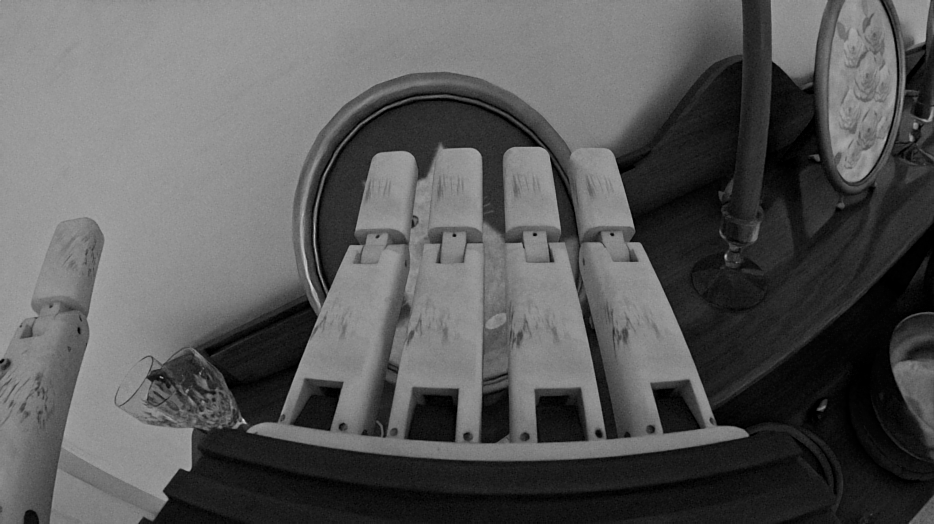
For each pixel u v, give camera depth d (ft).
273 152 0.938
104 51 0.610
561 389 0.172
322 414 0.172
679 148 1.017
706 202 1.069
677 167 1.060
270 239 1.096
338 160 0.538
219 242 1.050
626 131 1.157
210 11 0.665
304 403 0.179
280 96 0.853
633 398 0.165
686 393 0.166
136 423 1.494
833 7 0.492
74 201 0.799
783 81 0.932
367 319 0.214
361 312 0.218
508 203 0.286
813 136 1.091
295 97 0.867
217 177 0.929
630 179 1.047
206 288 1.135
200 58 0.726
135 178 0.842
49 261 0.175
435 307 0.218
